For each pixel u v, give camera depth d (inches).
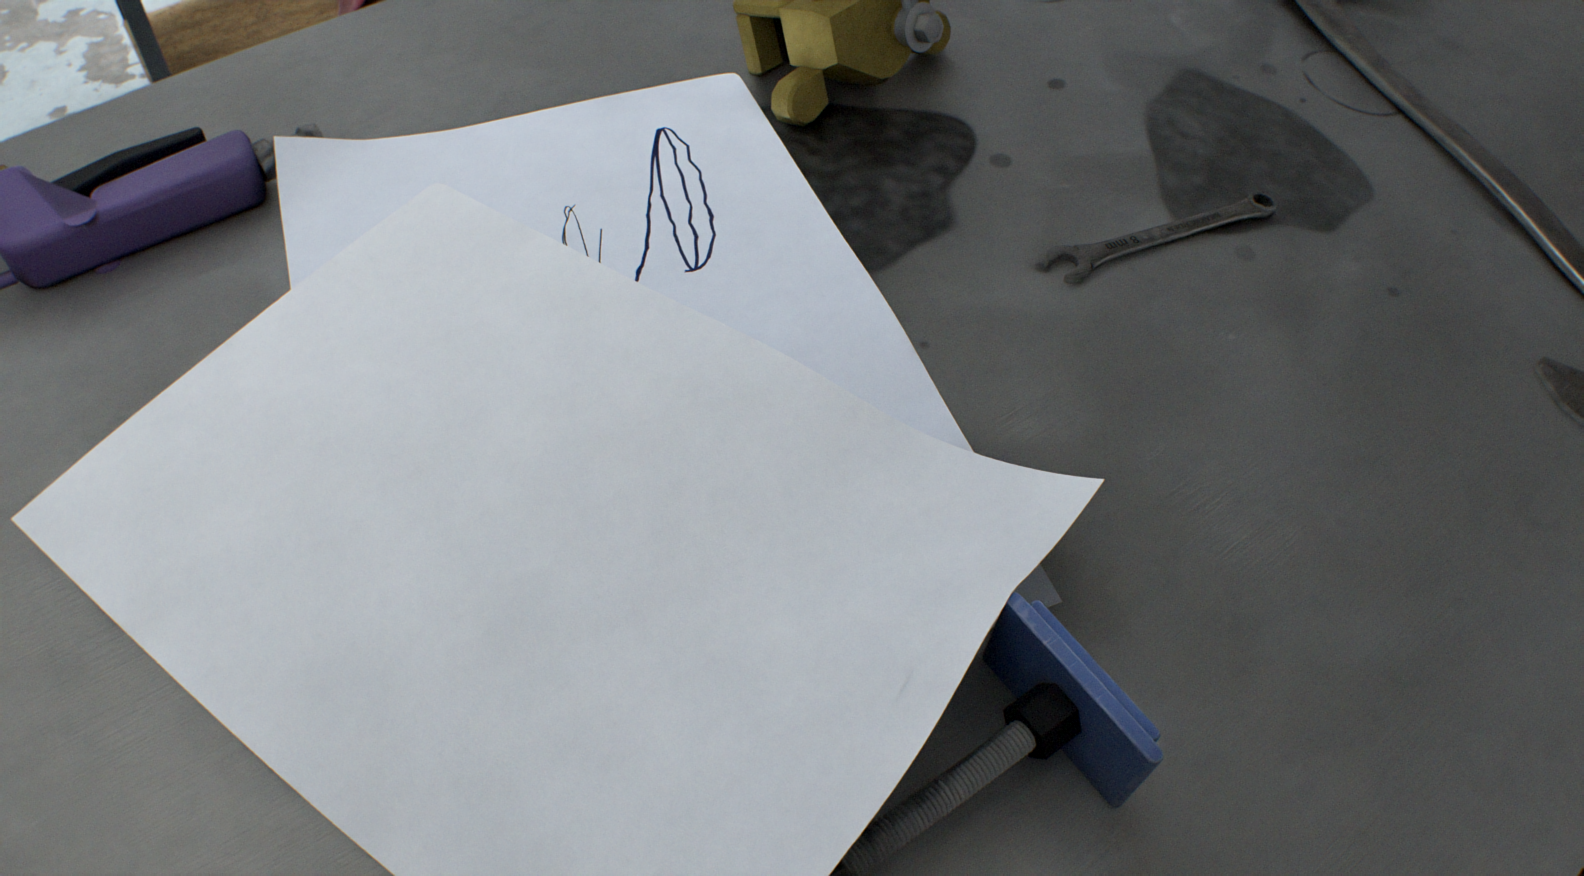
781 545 13.10
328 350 14.68
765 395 14.40
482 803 10.96
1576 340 16.40
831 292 15.65
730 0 20.81
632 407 14.22
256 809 10.85
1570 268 17.16
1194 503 13.93
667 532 13.17
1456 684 12.43
